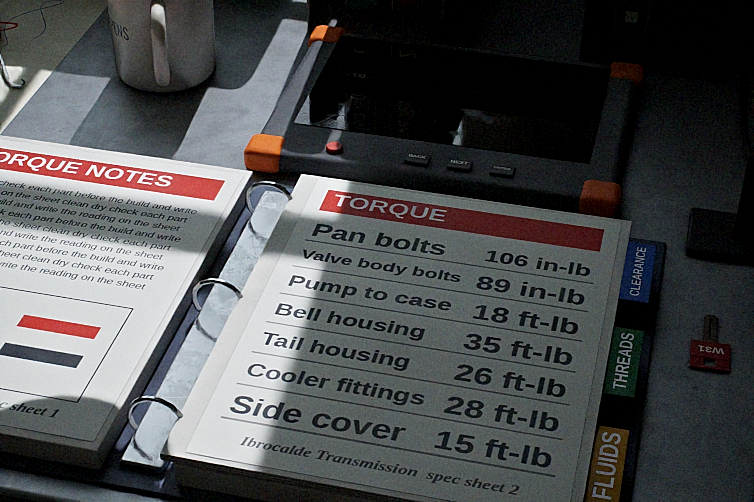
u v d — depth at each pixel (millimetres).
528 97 1083
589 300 882
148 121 1087
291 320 866
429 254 919
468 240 931
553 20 1211
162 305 884
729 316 907
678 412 838
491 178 998
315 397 812
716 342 884
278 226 942
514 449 780
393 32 1193
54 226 949
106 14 1222
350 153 1023
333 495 761
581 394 815
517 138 1038
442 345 848
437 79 1103
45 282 902
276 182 1023
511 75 1108
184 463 777
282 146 1029
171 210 964
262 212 980
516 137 1039
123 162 1010
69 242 935
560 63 1124
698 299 921
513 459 774
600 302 881
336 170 1017
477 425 795
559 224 945
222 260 946
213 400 810
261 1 1242
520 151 1024
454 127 1049
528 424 796
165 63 1060
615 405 838
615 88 1096
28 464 798
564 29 1199
